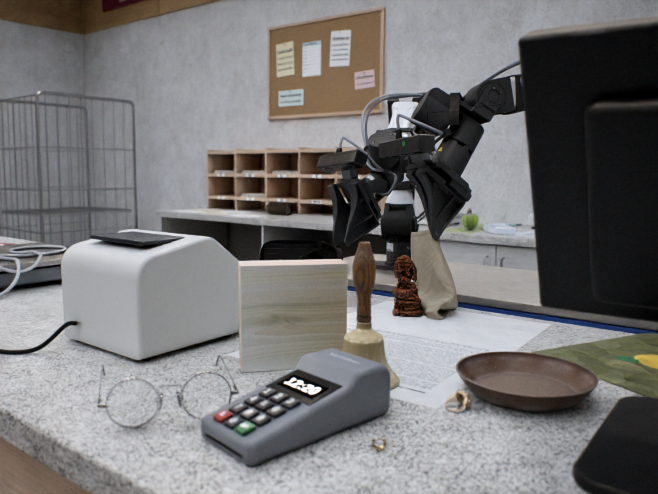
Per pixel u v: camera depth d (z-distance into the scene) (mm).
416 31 3281
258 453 473
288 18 3812
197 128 4427
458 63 3153
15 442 568
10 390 629
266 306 695
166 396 623
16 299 1076
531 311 1068
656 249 474
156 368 711
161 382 664
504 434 538
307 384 555
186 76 4448
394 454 499
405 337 857
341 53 3577
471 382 604
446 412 589
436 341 838
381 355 656
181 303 762
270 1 3889
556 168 513
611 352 785
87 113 5014
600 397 628
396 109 1411
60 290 1163
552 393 628
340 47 3578
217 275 808
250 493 435
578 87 472
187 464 477
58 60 5059
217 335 817
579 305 563
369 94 3488
